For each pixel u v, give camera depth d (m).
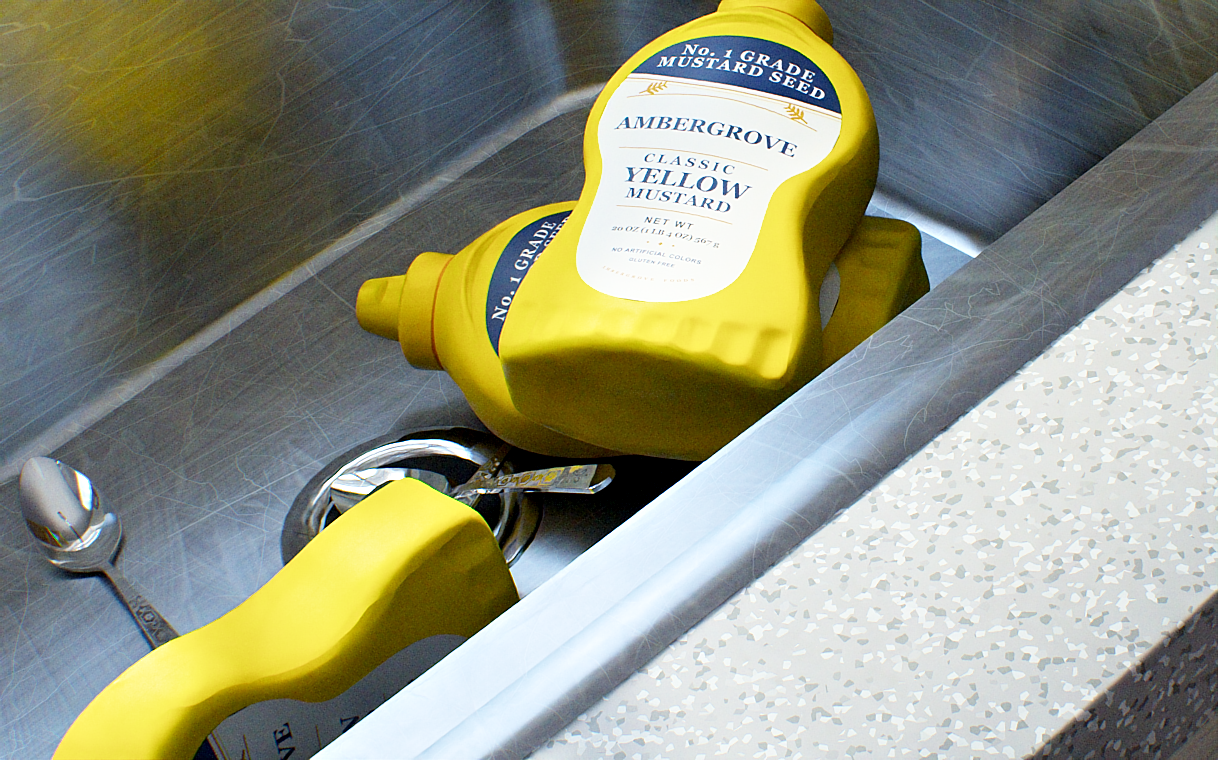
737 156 0.915
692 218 0.898
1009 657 0.654
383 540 0.822
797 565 0.687
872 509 0.697
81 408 1.036
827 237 0.921
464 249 0.979
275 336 1.058
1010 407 0.718
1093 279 0.744
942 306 0.747
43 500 0.988
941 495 0.697
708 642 0.672
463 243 1.083
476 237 1.085
